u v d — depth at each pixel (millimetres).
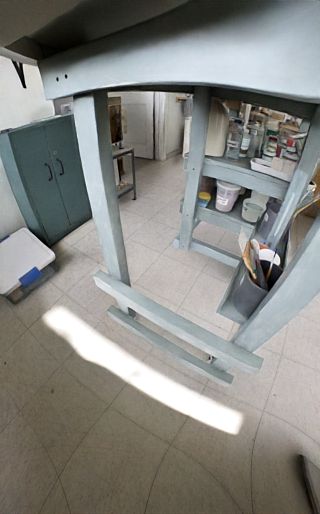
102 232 502
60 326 929
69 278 1165
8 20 152
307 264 238
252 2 101
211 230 1543
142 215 1681
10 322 907
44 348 830
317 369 728
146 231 1518
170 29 127
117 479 479
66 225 1422
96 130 306
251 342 427
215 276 1199
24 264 1047
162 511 446
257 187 744
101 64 180
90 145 335
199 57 132
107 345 874
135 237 1463
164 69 155
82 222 1569
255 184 741
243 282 447
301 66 103
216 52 123
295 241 1472
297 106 465
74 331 915
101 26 178
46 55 227
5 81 800
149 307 554
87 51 176
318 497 458
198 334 494
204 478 483
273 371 760
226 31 112
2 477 490
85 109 285
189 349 869
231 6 106
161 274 1207
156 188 2076
